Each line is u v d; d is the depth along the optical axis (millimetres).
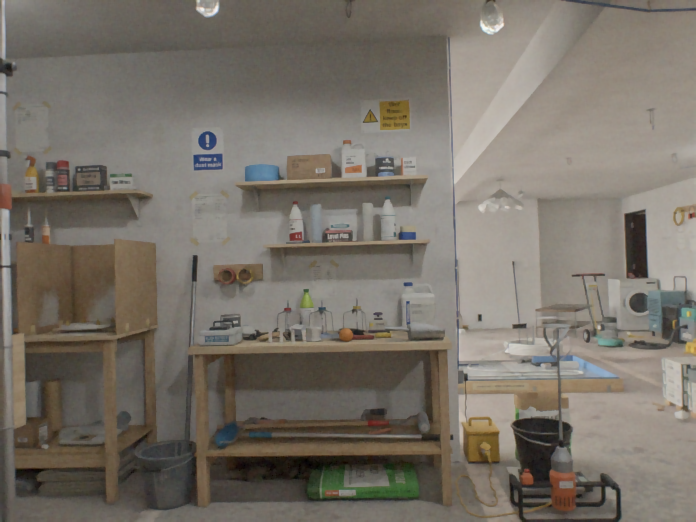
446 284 3408
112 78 3547
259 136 3488
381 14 3107
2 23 1656
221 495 3004
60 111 3564
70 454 3002
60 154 3560
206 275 3495
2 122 1647
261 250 3477
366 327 3224
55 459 3006
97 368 3527
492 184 8425
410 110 3432
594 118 4702
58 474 3052
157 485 2817
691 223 8408
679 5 2378
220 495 3004
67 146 3558
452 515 2684
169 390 3499
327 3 2960
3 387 1626
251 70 3496
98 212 3541
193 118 3513
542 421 3136
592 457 3421
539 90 3495
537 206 10419
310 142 3468
